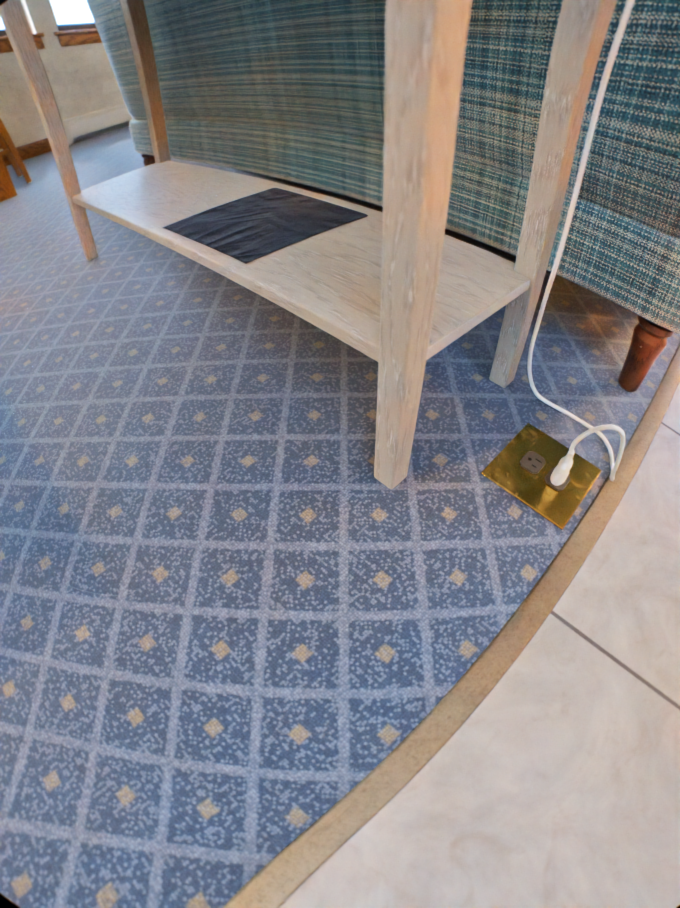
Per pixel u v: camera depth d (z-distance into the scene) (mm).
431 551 498
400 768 347
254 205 699
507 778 336
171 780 336
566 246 583
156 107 892
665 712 357
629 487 547
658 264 494
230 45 725
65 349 768
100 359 739
